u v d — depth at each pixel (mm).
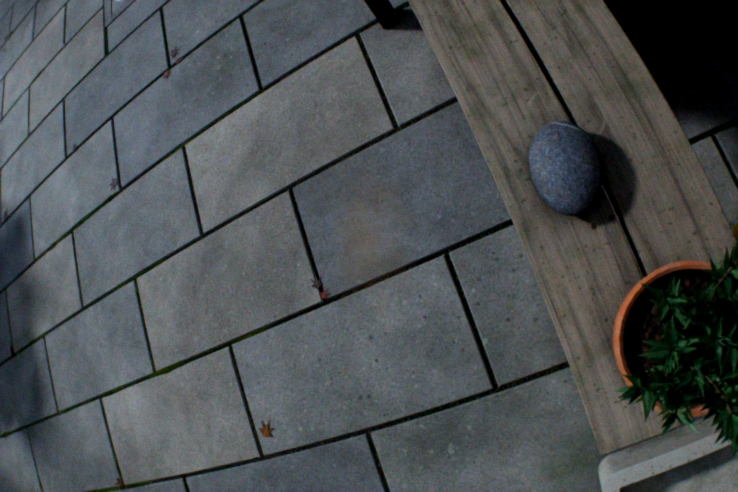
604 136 478
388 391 982
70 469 1401
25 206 1673
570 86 497
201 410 1177
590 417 454
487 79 537
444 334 948
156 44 1424
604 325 460
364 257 1035
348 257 1052
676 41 813
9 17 2110
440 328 953
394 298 999
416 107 1027
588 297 469
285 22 1207
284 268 1115
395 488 951
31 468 1518
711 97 779
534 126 510
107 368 1346
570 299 477
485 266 931
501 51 534
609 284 462
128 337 1316
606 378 452
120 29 1536
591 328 465
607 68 482
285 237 1124
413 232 998
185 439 1191
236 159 1214
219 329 1175
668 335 241
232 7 1300
